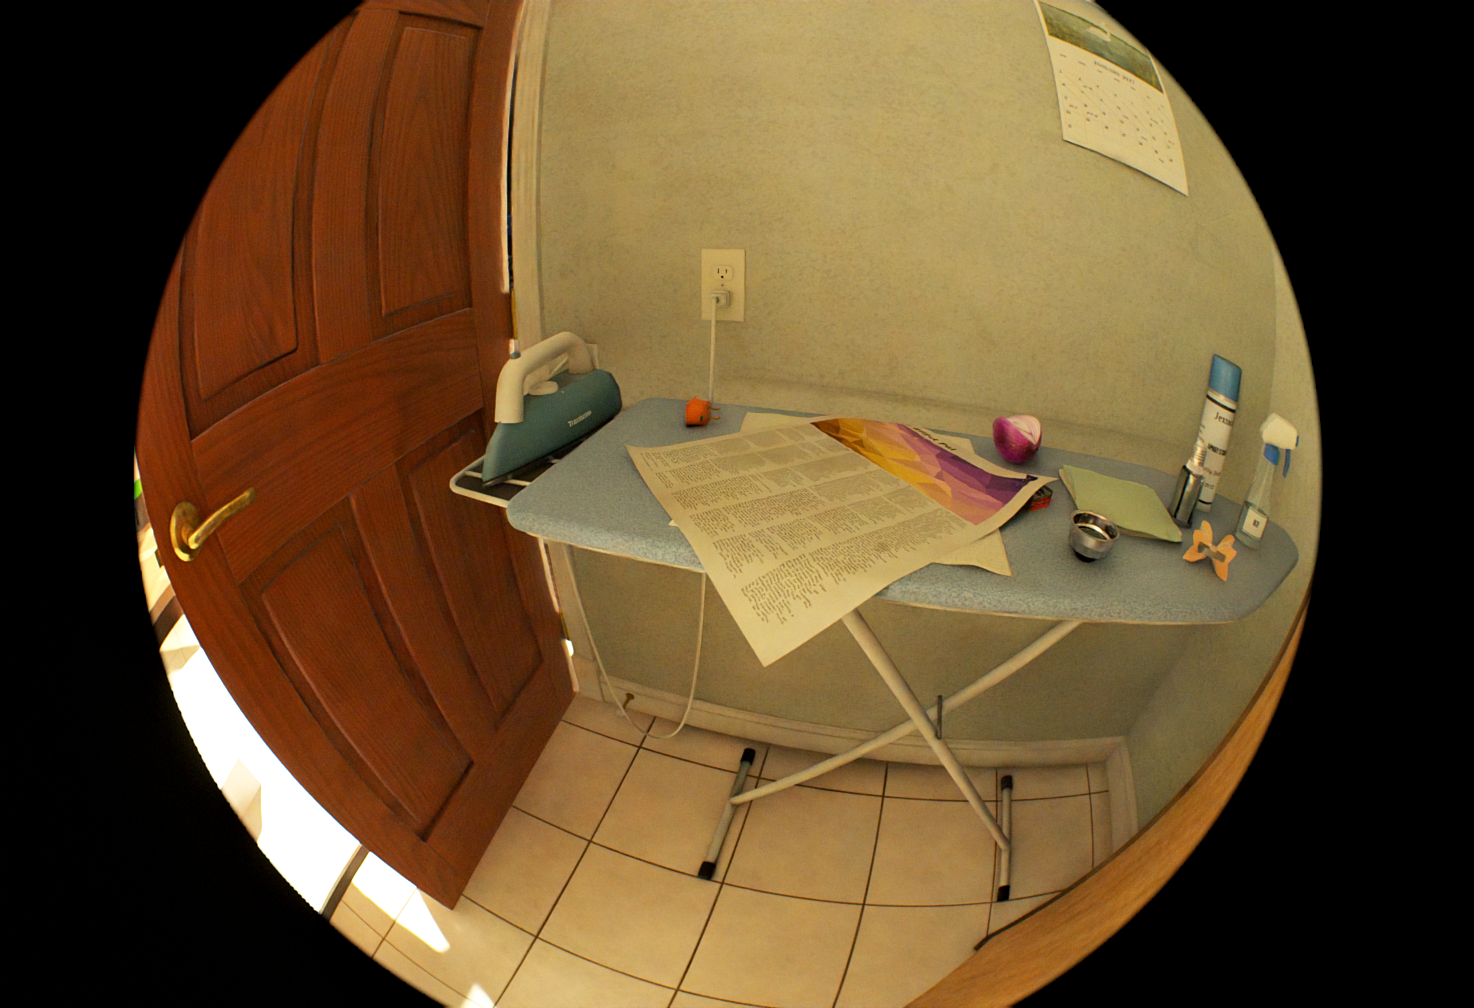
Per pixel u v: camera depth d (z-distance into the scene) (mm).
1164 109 352
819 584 409
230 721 637
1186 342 548
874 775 1078
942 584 392
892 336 728
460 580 821
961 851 831
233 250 269
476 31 516
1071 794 885
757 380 820
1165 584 352
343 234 450
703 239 743
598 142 707
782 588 414
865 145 611
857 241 682
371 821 501
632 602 1115
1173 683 751
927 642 943
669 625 1113
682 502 507
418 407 679
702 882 827
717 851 887
